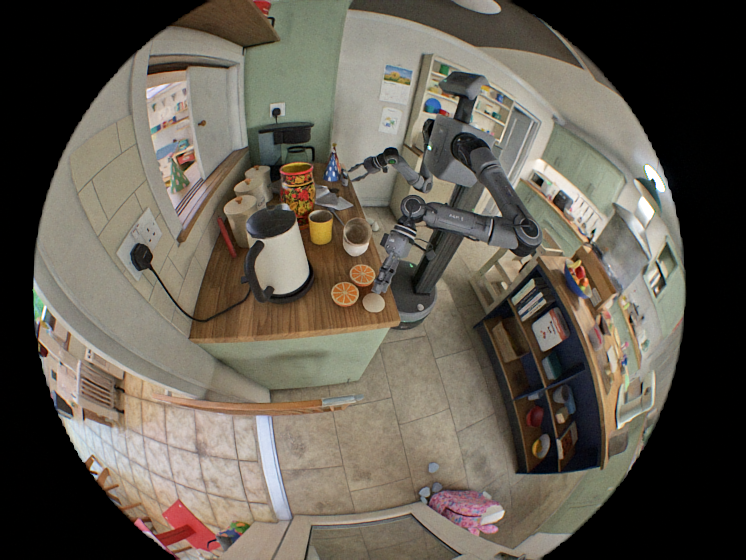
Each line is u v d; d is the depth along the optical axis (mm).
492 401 1233
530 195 2216
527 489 664
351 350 701
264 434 973
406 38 785
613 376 375
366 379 1298
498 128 1567
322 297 570
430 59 916
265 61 503
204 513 432
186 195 524
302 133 783
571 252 1700
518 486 717
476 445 1023
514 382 1166
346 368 920
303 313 534
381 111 1528
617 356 509
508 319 1362
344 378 1131
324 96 792
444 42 764
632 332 681
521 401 1070
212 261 600
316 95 777
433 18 404
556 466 507
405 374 1343
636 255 720
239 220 555
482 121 1580
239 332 475
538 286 977
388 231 2246
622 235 944
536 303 987
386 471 926
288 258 454
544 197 1996
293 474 851
